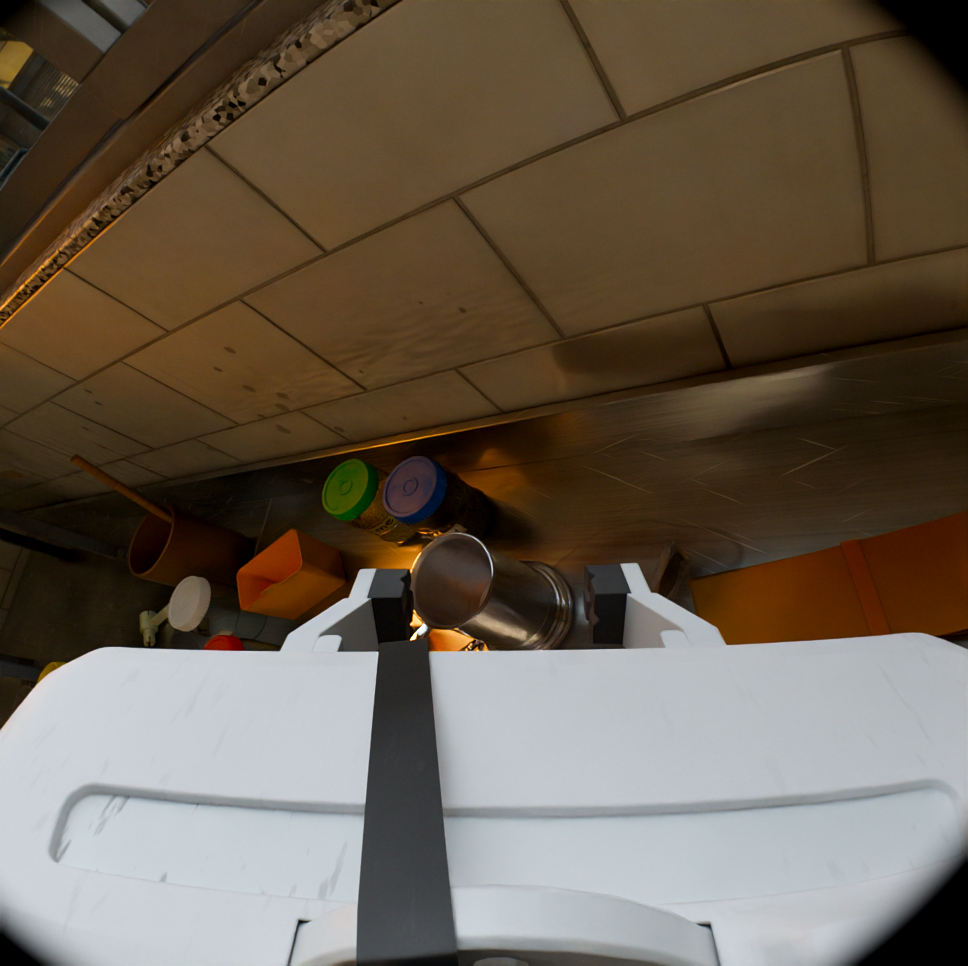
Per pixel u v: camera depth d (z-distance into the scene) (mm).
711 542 465
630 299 372
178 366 537
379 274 382
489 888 59
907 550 365
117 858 78
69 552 1221
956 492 373
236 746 96
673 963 55
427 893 59
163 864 78
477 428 547
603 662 111
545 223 323
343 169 305
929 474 389
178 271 403
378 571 163
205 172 315
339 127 279
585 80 240
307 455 688
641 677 106
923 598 348
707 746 90
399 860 64
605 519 529
